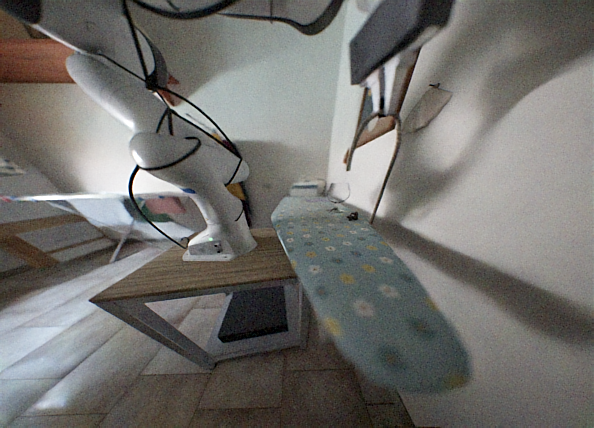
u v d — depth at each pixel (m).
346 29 0.853
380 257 0.225
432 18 0.134
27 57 0.785
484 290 0.252
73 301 0.916
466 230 0.277
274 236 0.535
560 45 0.176
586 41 0.161
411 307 0.135
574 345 0.171
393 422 0.449
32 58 0.792
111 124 1.132
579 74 0.165
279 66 0.969
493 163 0.237
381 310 0.132
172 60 0.942
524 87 0.204
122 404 0.488
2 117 1.092
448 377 0.089
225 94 1.044
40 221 1.300
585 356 0.165
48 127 1.134
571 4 0.169
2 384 0.539
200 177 0.251
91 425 0.446
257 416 0.462
